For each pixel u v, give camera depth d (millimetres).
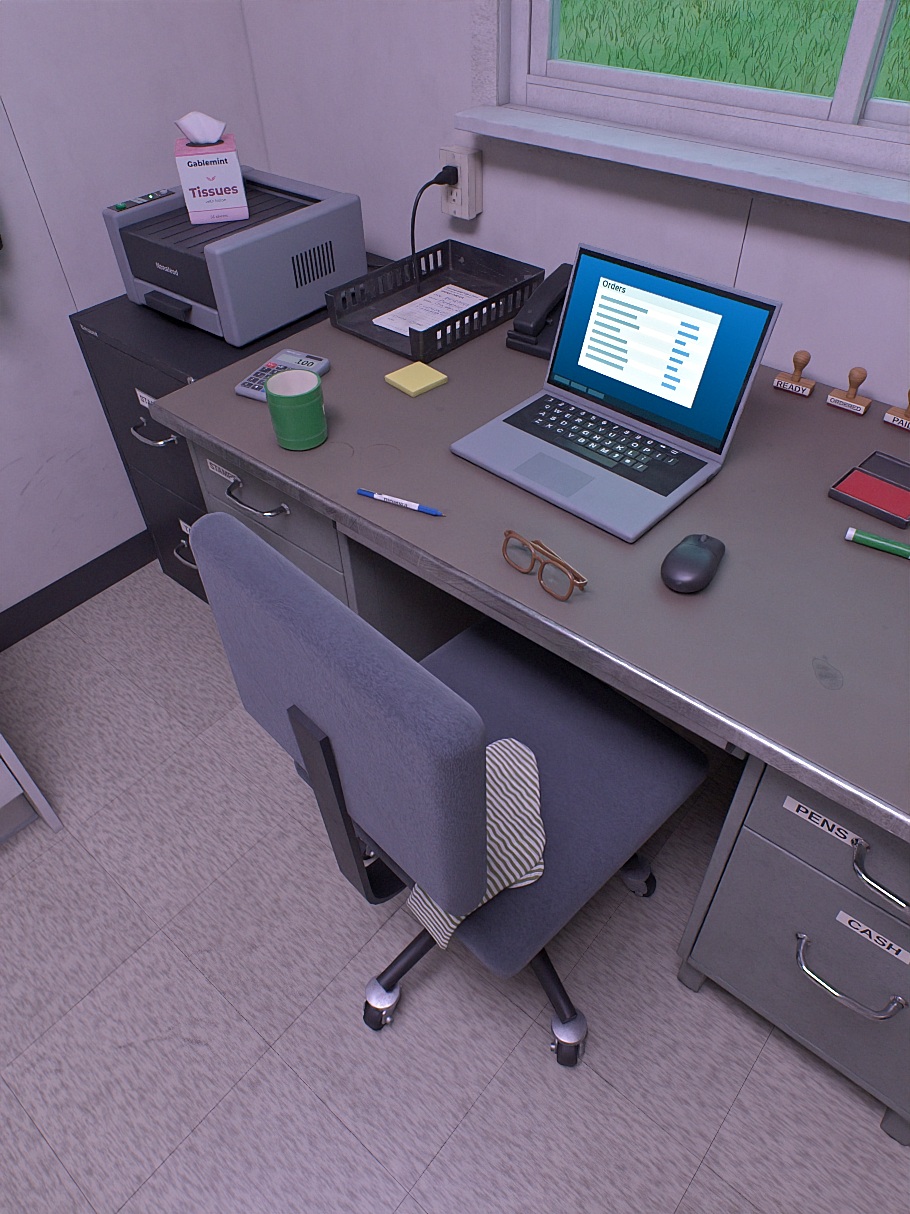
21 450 1800
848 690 883
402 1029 1339
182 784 1691
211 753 1746
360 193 1817
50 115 1558
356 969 1410
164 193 1641
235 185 1558
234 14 1741
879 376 1302
